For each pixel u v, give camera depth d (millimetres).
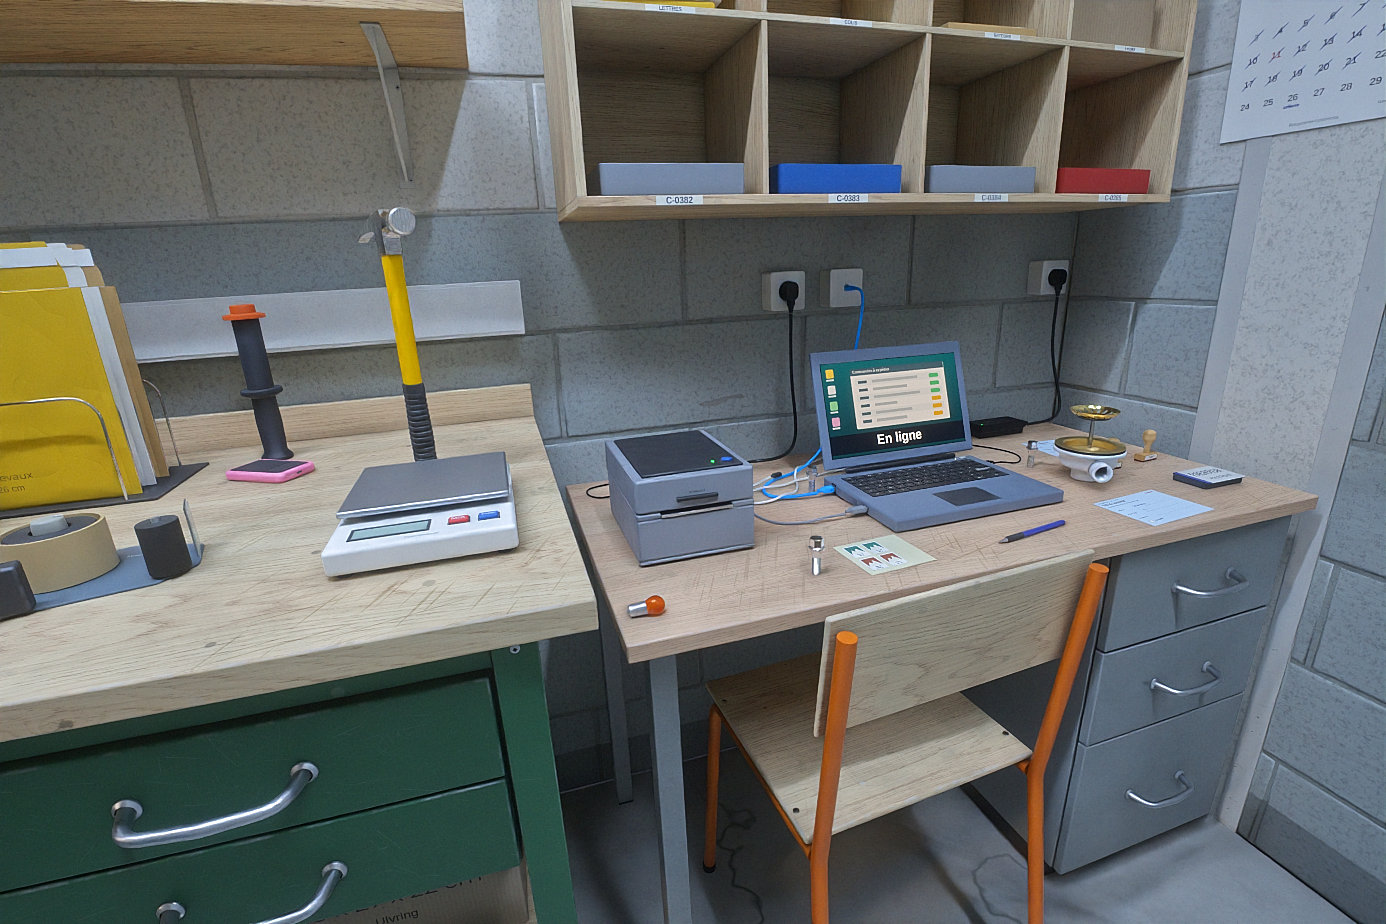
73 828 468
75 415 765
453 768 551
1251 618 1101
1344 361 1001
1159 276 1280
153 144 917
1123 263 1351
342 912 558
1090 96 1280
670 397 1270
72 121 881
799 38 956
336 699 516
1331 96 966
